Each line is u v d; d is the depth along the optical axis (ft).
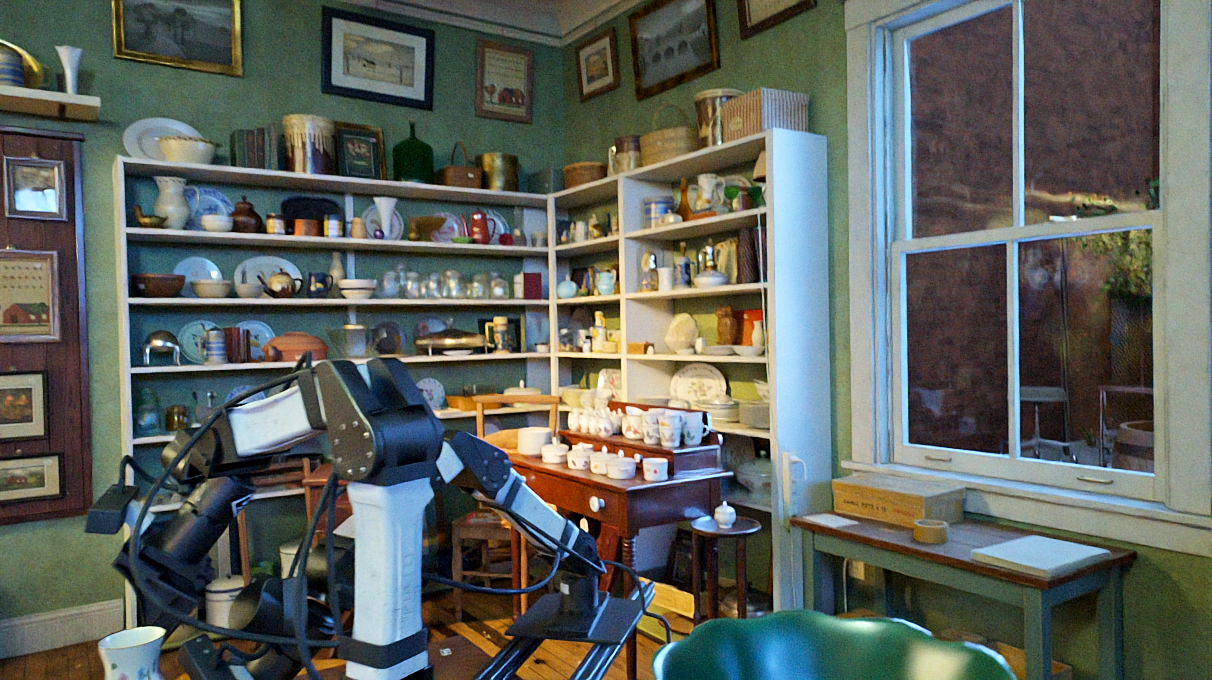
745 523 8.931
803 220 10.089
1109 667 7.449
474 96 14.496
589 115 14.808
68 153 11.117
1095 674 7.849
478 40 14.298
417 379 13.925
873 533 8.157
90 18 11.311
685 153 11.626
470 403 13.496
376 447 2.490
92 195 11.321
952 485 8.714
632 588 8.661
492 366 14.714
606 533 12.674
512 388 14.200
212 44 12.068
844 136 10.090
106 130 11.411
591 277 13.438
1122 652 7.646
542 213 15.207
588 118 14.838
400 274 13.750
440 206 14.145
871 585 9.943
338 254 12.908
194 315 12.021
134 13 11.500
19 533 10.895
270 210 12.598
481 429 12.732
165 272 11.811
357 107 13.339
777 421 9.854
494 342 13.913
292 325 12.784
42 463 10.942
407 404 2.704
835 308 10.273
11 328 10.755
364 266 13.410
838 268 10.218
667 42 12.714
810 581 8.764
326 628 3.290
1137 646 7.541
